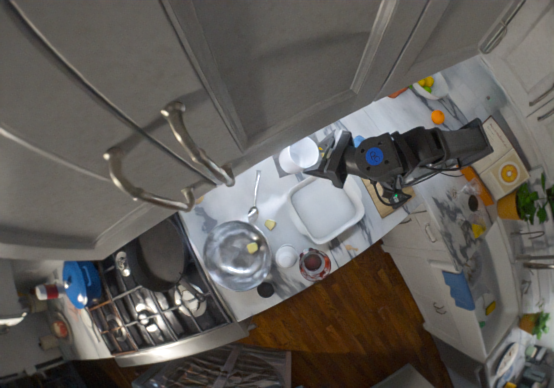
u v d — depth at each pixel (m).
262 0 0.089
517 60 0.290
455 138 0.297
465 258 0.653
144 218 0.226
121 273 0.657
